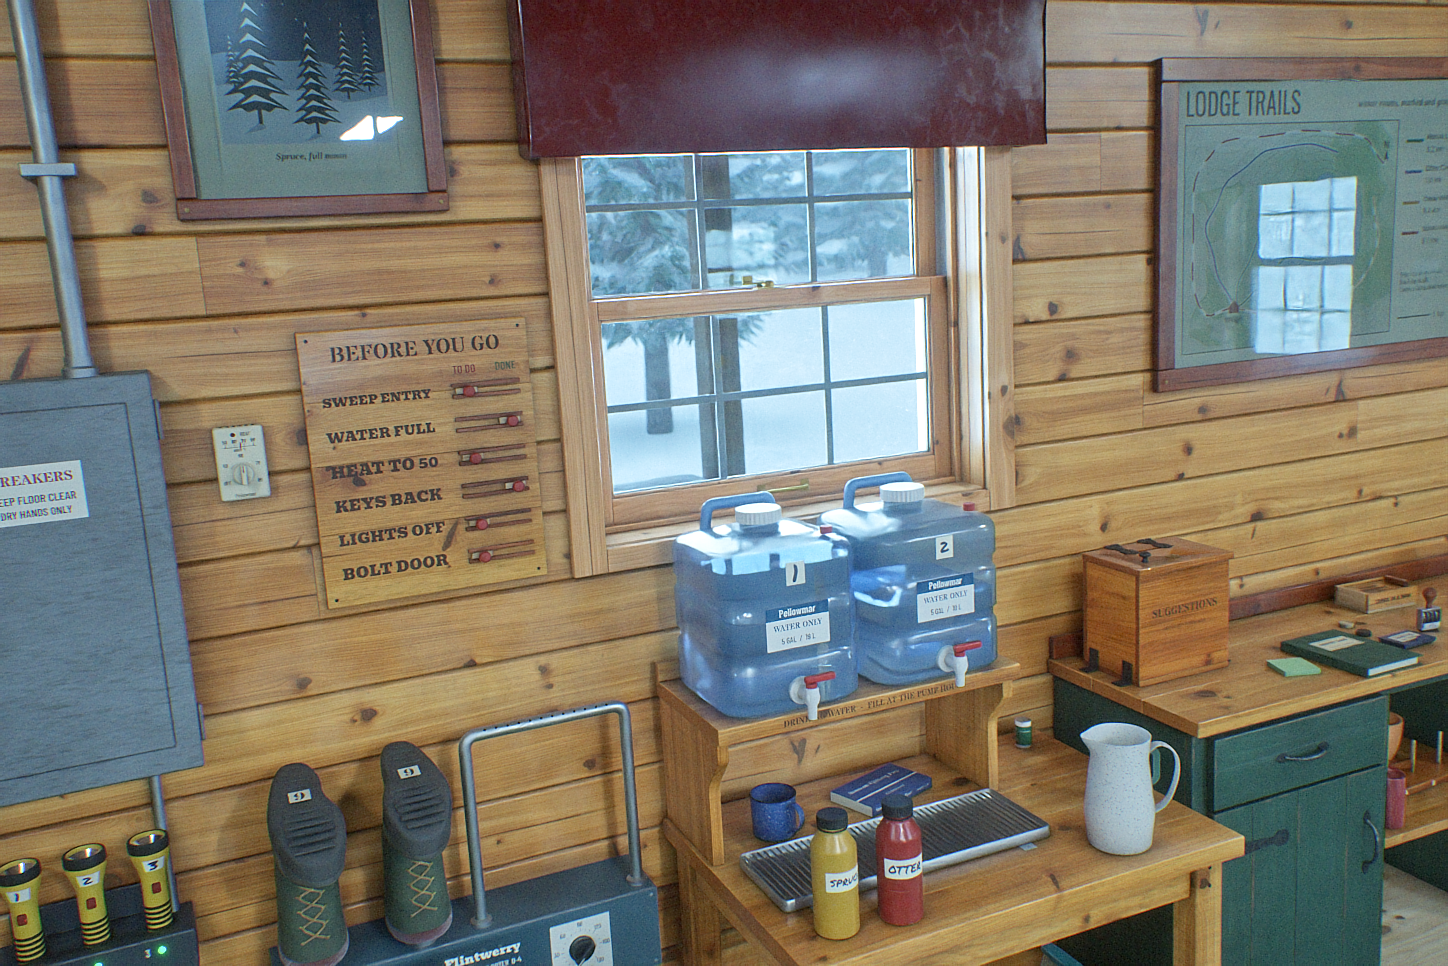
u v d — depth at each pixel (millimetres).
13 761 1863
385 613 2162
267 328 2016
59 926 2019
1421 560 3204
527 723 2168
